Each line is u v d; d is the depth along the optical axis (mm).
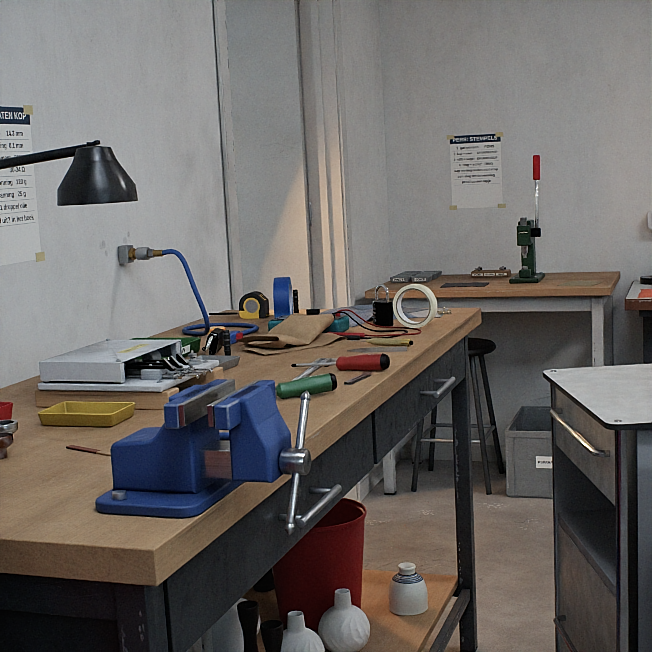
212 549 1324
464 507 2823
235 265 3107
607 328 4390
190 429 1244
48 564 1162
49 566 1162
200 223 2925
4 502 1309
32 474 1429
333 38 3994
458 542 2842
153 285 2671
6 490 1360
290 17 3986
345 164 4080
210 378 1943
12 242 2118
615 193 4389
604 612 1786
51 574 1163
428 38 4532
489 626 3042
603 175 4394
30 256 2175
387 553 3664
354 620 2430
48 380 1836
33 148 2187
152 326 2665
